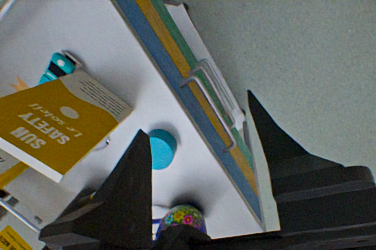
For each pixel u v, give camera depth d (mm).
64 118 287
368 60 1114
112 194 133
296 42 1101
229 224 535
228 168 513
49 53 373
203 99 576
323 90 1203
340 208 71
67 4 335
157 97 396
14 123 237
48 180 513
